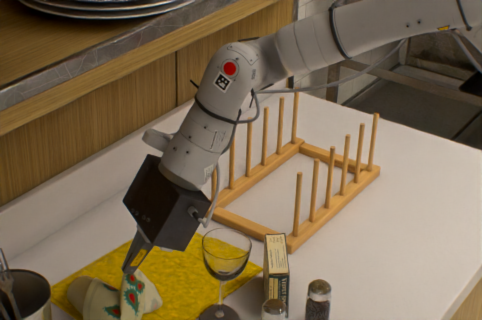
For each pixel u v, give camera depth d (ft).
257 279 4.640
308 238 4.960
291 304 4.466
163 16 3.634
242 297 4.505
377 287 4.608
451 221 5.178
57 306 4.399
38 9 3.689
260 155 5.810
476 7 3.374
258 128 6.146
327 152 5.755
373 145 5.425
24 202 4.665
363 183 5.415
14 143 4.541
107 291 4.158
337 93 7.136
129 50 3.488
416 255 4.868
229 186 5.285
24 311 4.065
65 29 3.686
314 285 4.181
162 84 5.476
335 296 4.532
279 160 5.649
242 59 3.672
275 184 5.491
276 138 6.024
